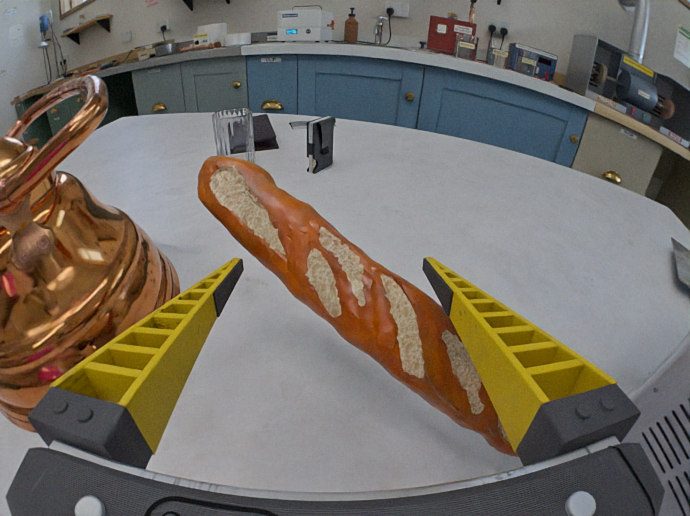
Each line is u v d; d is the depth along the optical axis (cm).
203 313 10.7
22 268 14.3
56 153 12.3
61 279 17.0
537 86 80.8
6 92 138.1
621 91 89.3
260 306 28.9
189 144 62.4
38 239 15.3
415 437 20.1
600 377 6.3
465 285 12.7
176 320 9.7
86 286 18.5
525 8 101.8
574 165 94.9
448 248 37.0
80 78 17.1
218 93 117.8
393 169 53.7
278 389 22.7
